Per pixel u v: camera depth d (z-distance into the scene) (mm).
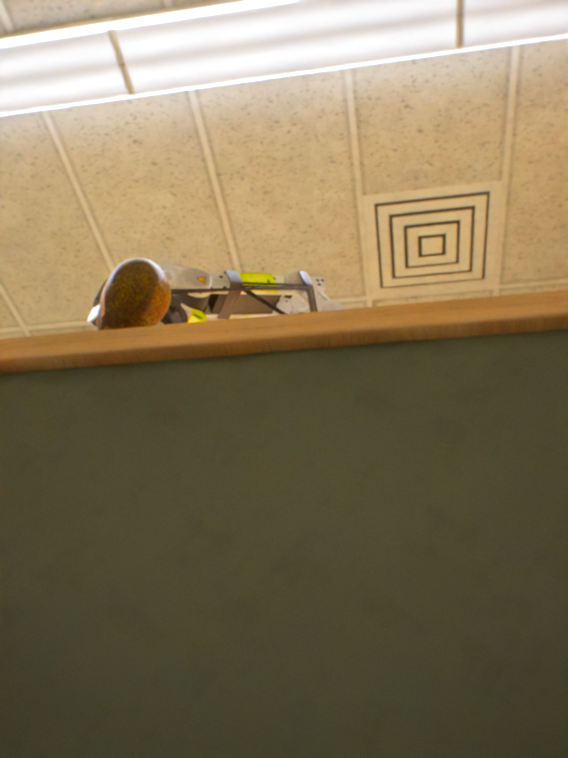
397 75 2724
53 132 2972
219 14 2516
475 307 697
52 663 550
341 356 711
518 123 2843
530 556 543
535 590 526
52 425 714
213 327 740
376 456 626
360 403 668
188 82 2702
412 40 2546
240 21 2527
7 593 597
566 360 662
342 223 3241
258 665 523
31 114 2920
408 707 487
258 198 3164
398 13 2480
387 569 555
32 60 2669
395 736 477
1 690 542
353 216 3210
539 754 456
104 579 590
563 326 687
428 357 692
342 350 717
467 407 645
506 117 2826
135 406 713
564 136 2874
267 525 599
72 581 594
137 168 3082
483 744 465
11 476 679
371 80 2743
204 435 674
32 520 642
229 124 2908
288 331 718
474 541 559
